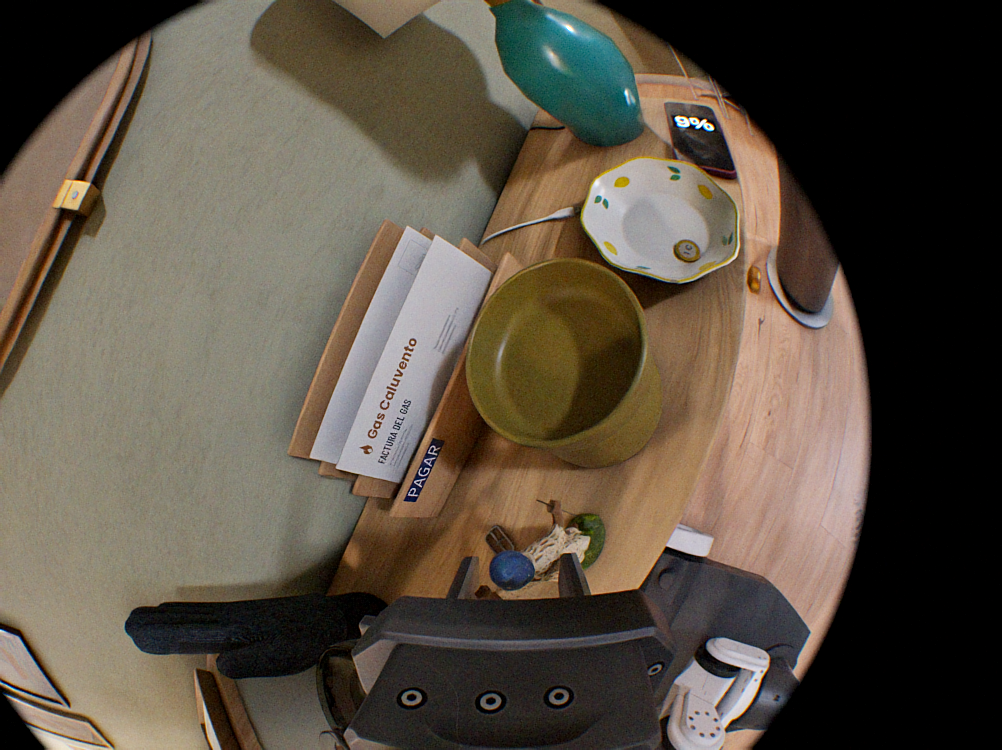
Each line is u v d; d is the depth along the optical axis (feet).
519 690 0.205
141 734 1.150
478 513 0.920
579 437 0.417
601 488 0.663
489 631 0.285
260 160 0.646
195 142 0.508
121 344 0.658
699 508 1.977
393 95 0.700
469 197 1.054
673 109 0.367
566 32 0.242
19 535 0.525
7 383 0.416
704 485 1.979
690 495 0.490
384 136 0.781
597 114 0.516
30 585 0.564
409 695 0.222
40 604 0.602
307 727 0.979
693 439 0.503
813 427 0.991
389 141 0.799
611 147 0.656
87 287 0.524
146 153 0.438
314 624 0.881
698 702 0.548
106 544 0.798
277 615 0.855
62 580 0.684
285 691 1.130
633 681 0.165
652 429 0.535
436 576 0.983
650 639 0.206
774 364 1.415
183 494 0.937
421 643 0.291
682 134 0.388
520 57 0.420
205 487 0.977
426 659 0.269
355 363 0.889
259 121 0.570
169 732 1.314
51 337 0.497
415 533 1.092
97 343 0.608
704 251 0.455
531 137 0.948
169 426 0.835
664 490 0.541
